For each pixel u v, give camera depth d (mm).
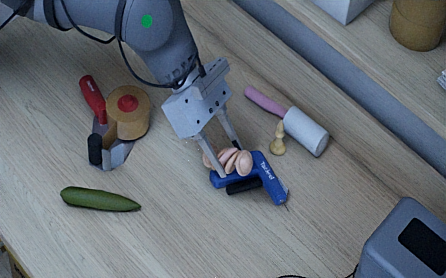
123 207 1670
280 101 1893
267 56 1885
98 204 1665
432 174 1618
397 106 1663
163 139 1811
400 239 1482
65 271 1597
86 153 1781
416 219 1511
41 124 1828
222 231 1667
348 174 1768
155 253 1630
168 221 1678
